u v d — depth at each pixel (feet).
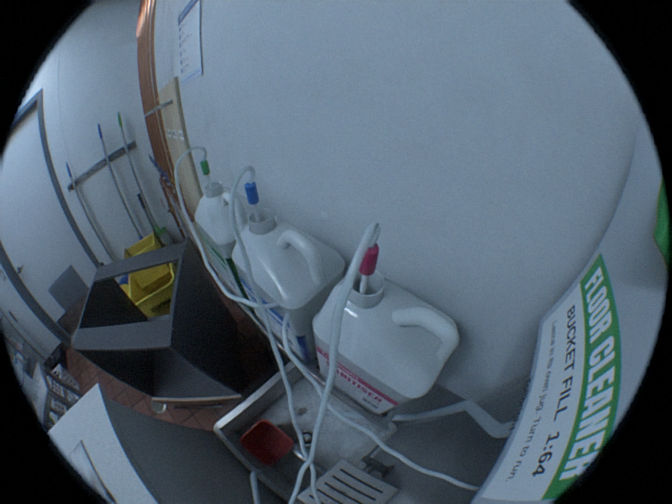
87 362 2.761
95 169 2.916
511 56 0.261
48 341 1.842
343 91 0.678
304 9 0.507
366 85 0.611
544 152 0.348
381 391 0.692
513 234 0.535
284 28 0.615
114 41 1.363
